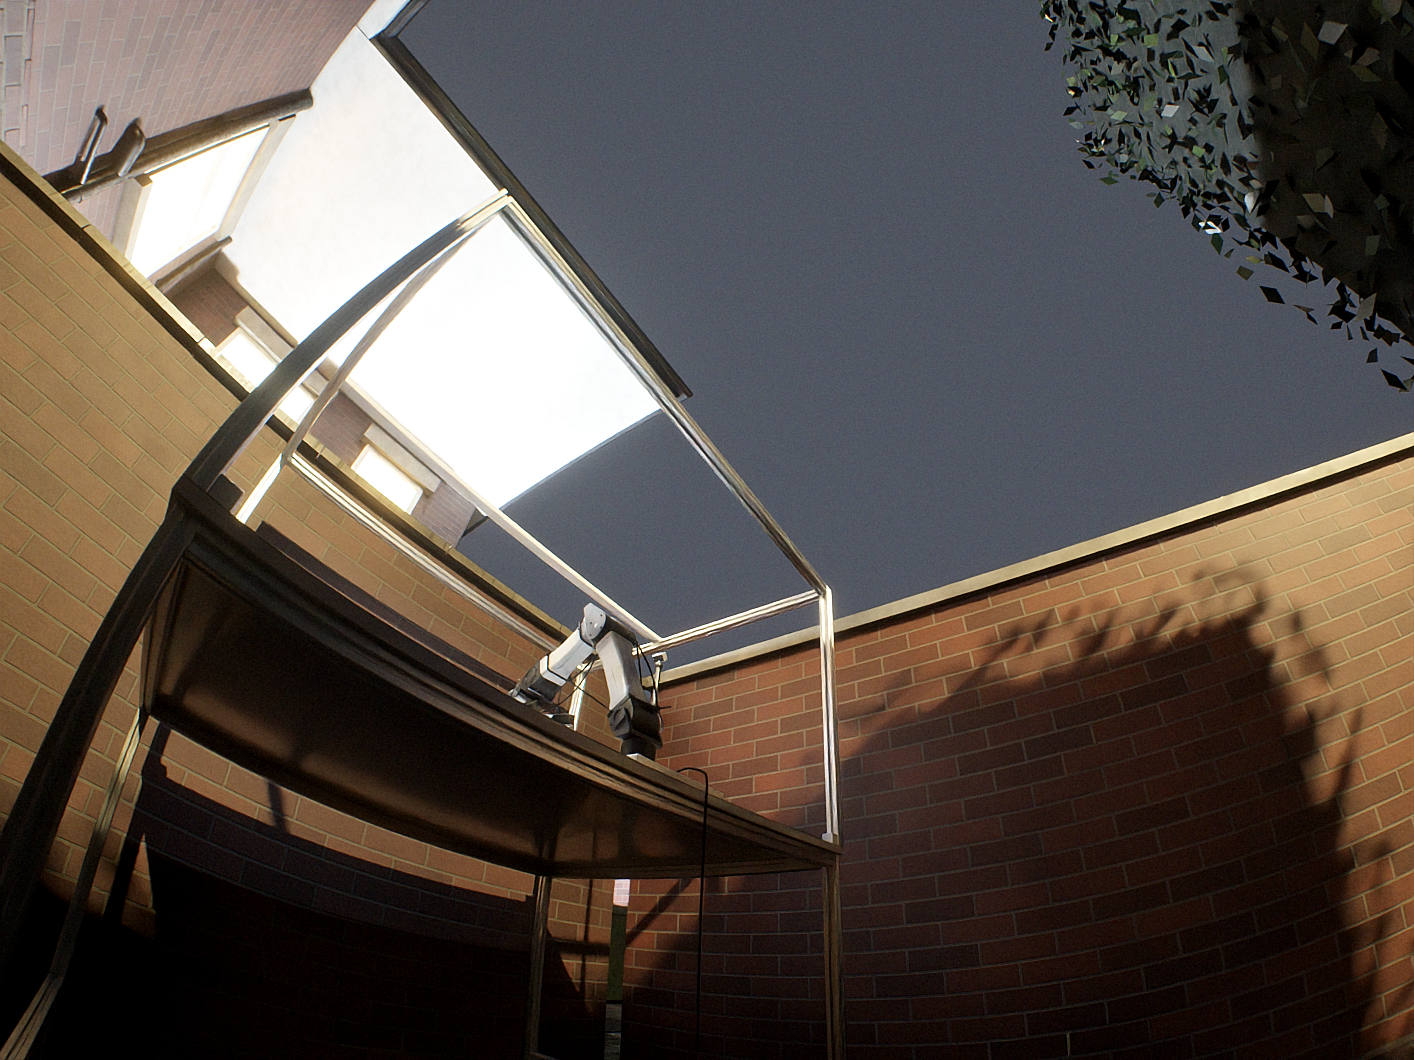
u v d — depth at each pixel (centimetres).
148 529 77.4
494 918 148.7
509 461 518.6
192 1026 51.2
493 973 138.9
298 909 92.6
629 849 119.5
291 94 177.0
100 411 62.4
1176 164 102.3
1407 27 20.9
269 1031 68.3
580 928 178.4
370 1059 88.8
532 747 58.4
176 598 35.2
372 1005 98.5
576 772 63.4
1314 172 51.9
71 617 54.2
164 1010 47.2
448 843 128.7
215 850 77.4
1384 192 43.5
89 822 48.4
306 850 101.8
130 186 103.9
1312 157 55.0
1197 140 86.8
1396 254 48.1
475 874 149.4
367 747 69.3
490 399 455.6
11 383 38.2
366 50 184.7
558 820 97.9
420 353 403.9
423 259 55.2
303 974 85.1
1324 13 31.2
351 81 199.0
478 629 183.3
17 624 40.9
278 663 47.8
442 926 130.8
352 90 204.9
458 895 140.6
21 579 42.6
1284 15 38.0
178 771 74.6
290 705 57.9
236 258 272.3
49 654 47.6
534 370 437.1
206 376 95.1
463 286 361.7
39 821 11.4
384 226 302.4
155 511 79.7
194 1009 53.8
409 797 93.2
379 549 151.7
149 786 65.8
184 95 96.2
